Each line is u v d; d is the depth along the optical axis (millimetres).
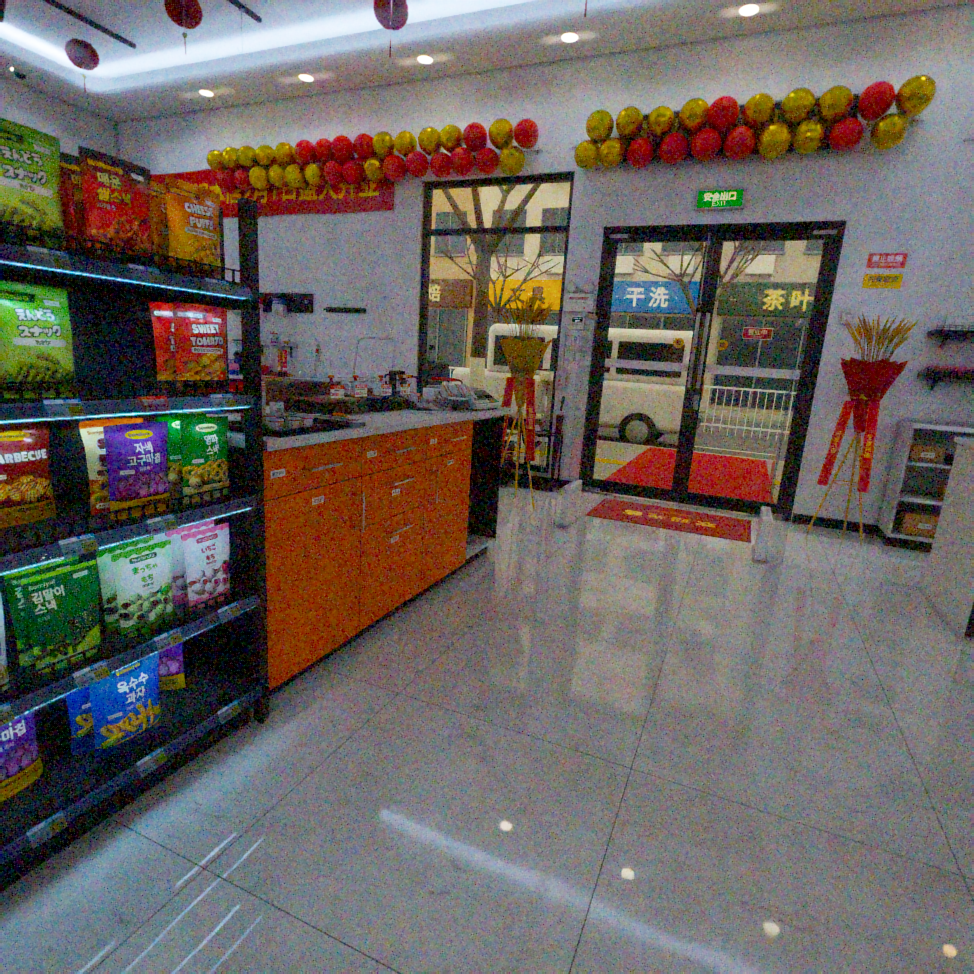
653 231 4800
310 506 1887
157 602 1444
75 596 1274
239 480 1714
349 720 1852
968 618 2727
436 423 2541
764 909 1290
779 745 1869
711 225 4624
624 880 1340
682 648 2480
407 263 5736
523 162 4960
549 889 1304
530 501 4907
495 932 1198
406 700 1979
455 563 2990
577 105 4852
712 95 4457
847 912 1296
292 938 1159
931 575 3220
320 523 1947
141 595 1411
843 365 4146
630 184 4800
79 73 5908
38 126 6204
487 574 3183
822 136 4067
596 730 1884
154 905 1208
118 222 1220
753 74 4329
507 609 2753
